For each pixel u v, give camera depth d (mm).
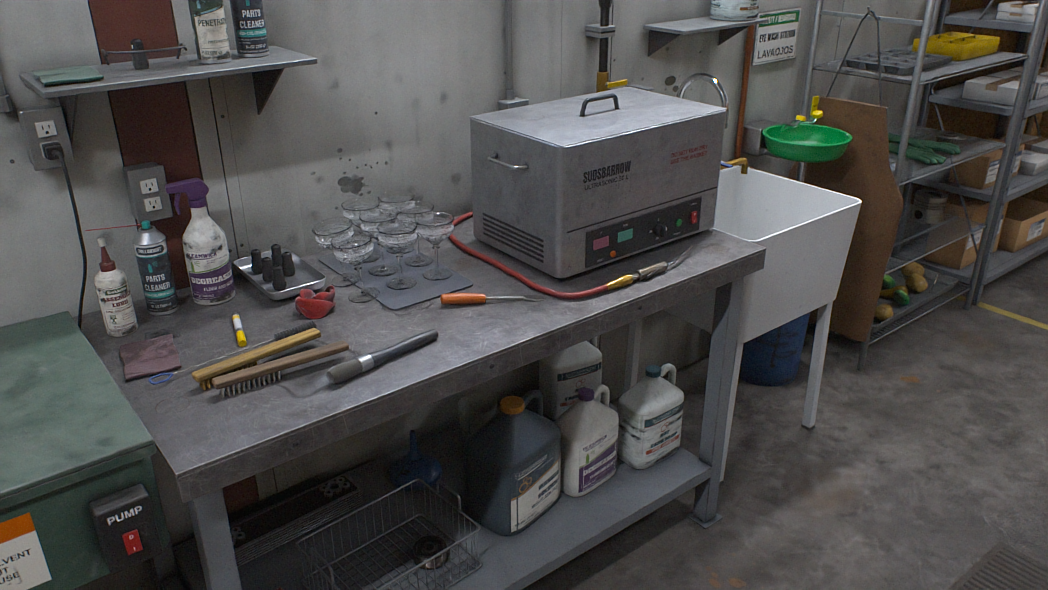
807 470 2764
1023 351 3470
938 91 3833
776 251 2385
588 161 1871
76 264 1795
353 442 2434
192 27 1673
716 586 2302
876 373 3319
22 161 1666
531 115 2064
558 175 1844
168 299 1821
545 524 2213
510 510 2130
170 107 1806
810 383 2900
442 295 1844
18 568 1246
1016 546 2437
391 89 2124
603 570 2361
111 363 1640
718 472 2473
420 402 1593
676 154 2049
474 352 1670
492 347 1688
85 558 1308
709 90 2887
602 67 2465
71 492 1258
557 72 2442
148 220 1804
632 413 2356
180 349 1689
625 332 3050
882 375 3305
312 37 1950
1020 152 3864
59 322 1664
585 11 2430
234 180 1949
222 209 1954
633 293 1912
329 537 2173
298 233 2098
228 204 1959
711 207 2209
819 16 3066
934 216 3630
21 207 1693
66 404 1394
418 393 1582
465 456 2153
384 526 2210
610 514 2247
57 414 1367
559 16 2377
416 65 2145
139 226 1850
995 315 3767
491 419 2158
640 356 3155
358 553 2119
